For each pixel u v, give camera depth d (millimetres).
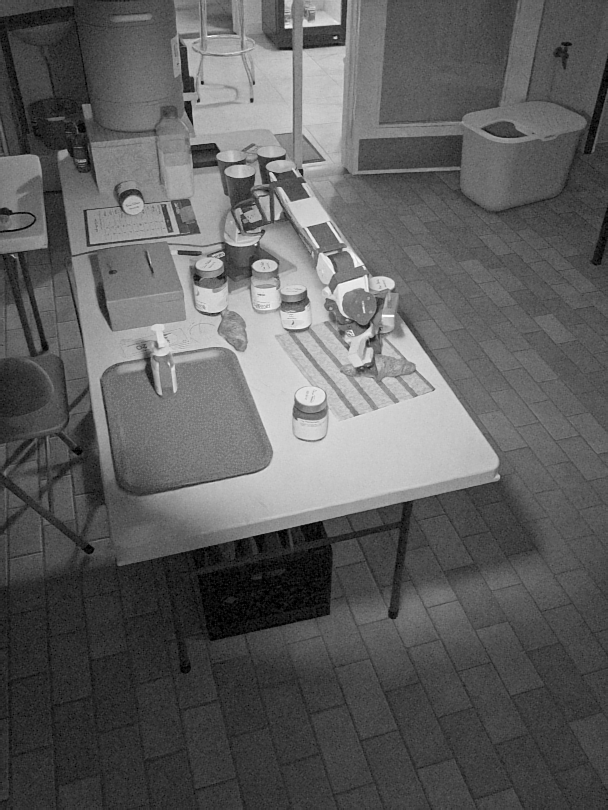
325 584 2011
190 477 1476
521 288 3399
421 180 4240
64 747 1828
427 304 3296
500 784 1770
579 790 1762
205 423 1594
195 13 6849
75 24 3908
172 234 2207
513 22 3847
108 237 2191
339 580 2200
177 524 1391
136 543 1357
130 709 1901
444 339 3101
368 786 1765
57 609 2119
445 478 1485
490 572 2226
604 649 2038
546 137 3707
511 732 1864
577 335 3130
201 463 1505
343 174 4290
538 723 1882
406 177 4268
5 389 2005
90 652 2020
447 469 1502
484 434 2674
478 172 3847
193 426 1587
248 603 1980
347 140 4234
